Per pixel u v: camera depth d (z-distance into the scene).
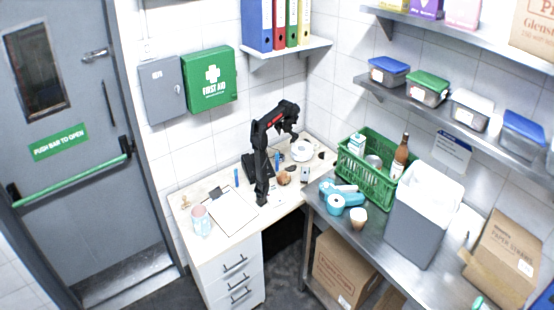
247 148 1.839
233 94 1.452
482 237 0.816
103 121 1.256
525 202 0.840
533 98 0.738
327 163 1.790
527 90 0.753
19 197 1.010
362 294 1.361
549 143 0.713
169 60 1.200
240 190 1.581
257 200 1.462
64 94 1.062
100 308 1.579
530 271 0.658
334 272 1.469
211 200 1.502
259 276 1.543
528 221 0.837
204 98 1.356
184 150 1.517
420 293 0.856
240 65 1.550
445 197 0.965
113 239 1.532
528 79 0.740
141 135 1.303
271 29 1.293
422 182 1.045
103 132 1.275
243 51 1.526
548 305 0.687
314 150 1.916
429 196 1.031
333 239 1.516
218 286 1.321
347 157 1.353
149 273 1.833
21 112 0.934
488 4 0.798
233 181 1.646
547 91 0.684
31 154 1.024
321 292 1.609
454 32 0.781
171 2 1.149
